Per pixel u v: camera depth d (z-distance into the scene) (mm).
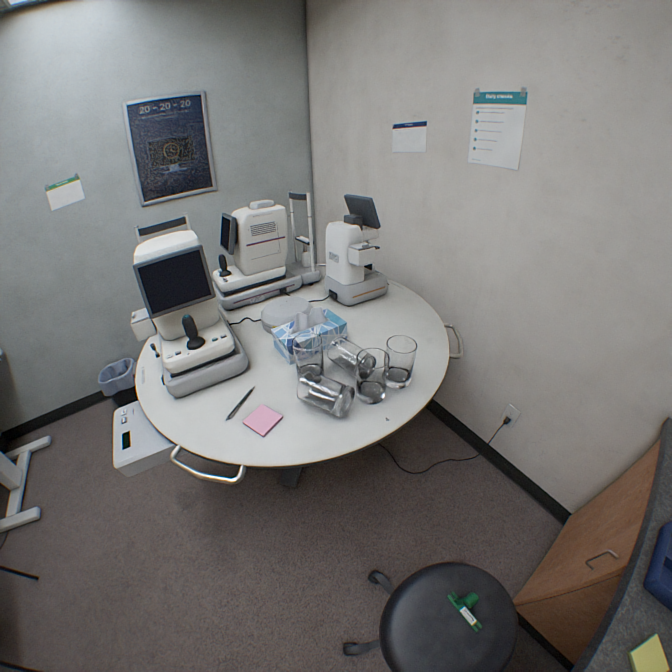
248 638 696
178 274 672
